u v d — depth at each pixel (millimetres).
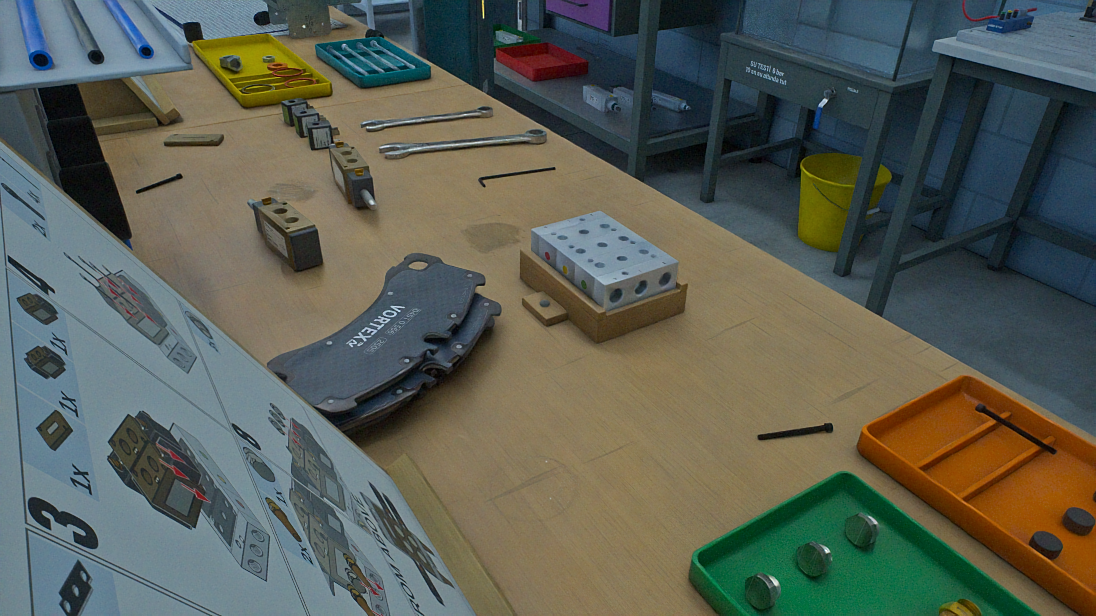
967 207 2602
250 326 623
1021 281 2467
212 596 164
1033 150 2311
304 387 498
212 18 1515
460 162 926
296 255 687
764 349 609
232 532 198
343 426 484
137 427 195
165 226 769
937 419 537
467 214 805
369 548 302
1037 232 2373
